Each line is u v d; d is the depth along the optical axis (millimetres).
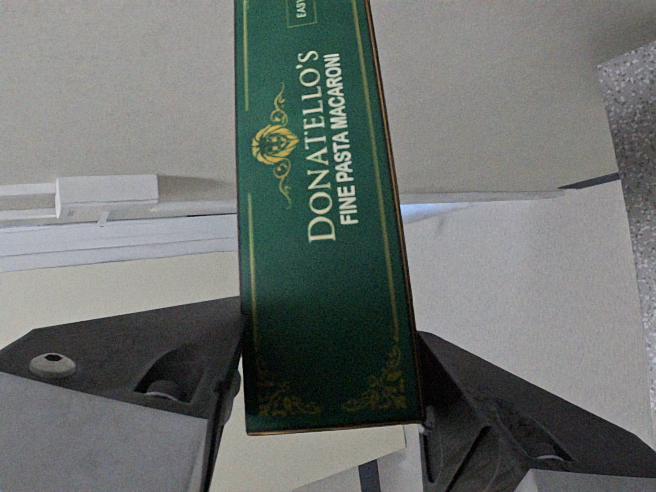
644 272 350
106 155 495
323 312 106
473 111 524
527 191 1259
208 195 775
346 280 107
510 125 599
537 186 1195
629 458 71
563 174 1052
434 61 381
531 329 1484
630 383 1220
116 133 437
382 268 107
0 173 487
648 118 336
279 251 110
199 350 82
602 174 1127
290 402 101
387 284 106
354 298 106
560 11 313
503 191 1207
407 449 2027
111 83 336
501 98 490
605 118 611
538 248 1443
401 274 106
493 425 76
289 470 1735
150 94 367
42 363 61
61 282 1454
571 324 1366
